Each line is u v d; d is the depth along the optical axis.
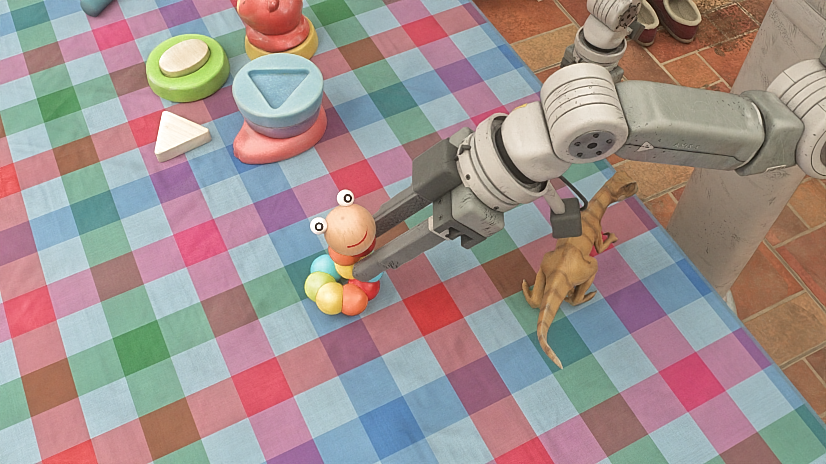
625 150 0.539
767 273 1.610
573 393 0.671
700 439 0.648
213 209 0.782
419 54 0.908
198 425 0.655
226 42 0.920
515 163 0.542
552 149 0.531
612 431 0.652
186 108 0.860
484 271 0.741
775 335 1.529
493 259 0.749
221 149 0.826
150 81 0.861
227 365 0.686
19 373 0.681
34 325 0.708
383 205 0.660
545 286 0.658
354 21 0.941
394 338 0.701
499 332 0.705
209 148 0.827
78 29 0.935
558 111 0.517
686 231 1.244
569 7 2.081
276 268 0.743
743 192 1.080
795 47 0.896
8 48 0.917
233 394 0.671
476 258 0.749
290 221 0.774
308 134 0.814
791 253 1.638
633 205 0.785
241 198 0.790
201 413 0.661
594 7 1.001
